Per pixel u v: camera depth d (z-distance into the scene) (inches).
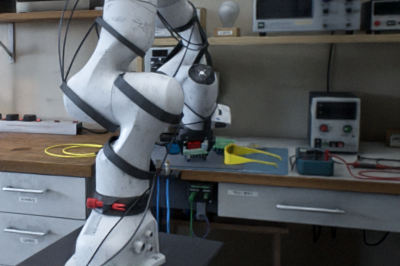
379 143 75.50
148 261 45.86
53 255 48.54
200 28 59.15
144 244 44.86
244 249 85.99
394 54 75.66
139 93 43.70
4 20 85.10
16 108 96.84
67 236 53.10
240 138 81.16
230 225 73.62
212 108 60.66
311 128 71.00
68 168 67.44
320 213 59.05
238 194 61.81
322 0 68.86
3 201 71.47
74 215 68.18
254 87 82.56
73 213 68.20
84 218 67.76
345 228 80.53
